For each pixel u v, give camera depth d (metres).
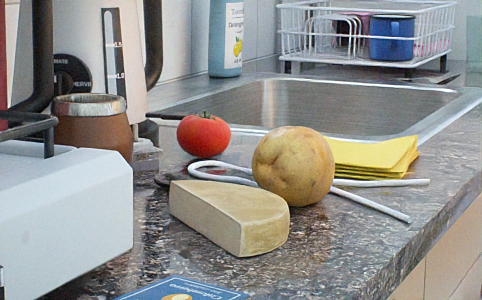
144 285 0.699
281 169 0.879
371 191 0.975
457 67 1.979
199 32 1.827
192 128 1.086
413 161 1.113
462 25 2.128
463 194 1.006
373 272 0.734
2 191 0.592
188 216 0.841
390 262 0.764
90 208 0.661
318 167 0.882
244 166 1.075
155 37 1.241
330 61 1.845
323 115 1.750
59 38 1.086
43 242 0.614
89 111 0.908
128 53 1.119
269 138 0.898
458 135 1.269
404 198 0.950
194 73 1.827
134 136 1.056
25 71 1.106
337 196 0.953
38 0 0.914
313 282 0.710
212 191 0.841
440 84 1.723
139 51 1.143
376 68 1.943
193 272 0.728
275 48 2.171
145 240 0.804
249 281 0.710
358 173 1.039
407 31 1.846
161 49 1.249
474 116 1.413
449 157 1.137
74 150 0.709
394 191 0.976
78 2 1.083
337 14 1.985
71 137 0.909
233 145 1.186
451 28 2.038
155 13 1.234
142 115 1.145
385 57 1.850
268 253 0.775
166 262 0.750
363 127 1.723
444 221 0.933
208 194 0.830
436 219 0.901
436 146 1.198
